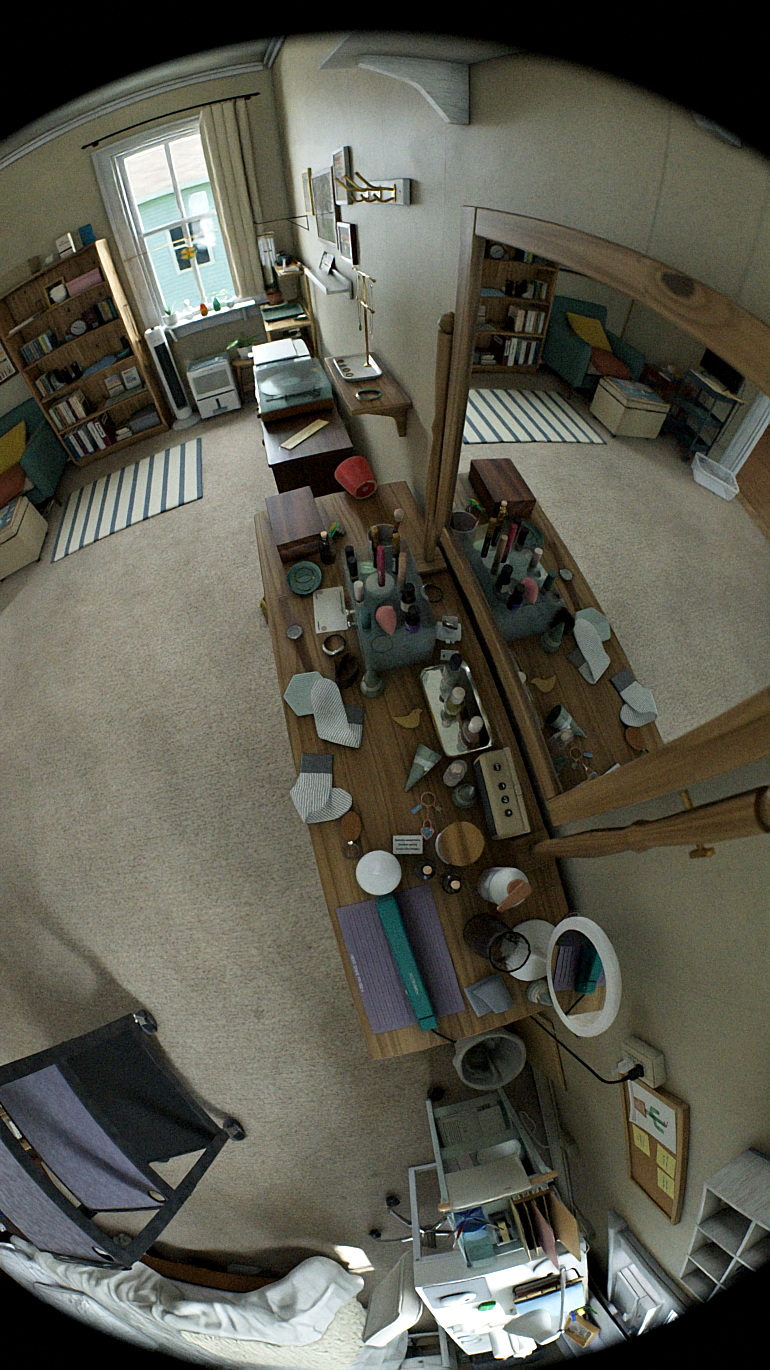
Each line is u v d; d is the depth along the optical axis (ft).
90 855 5.181
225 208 3.808
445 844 2.358
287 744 5.711
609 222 0.522
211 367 7.388
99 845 5.238
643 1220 0.908
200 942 4.775
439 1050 4.194
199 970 4.633
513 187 0.687
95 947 4.682
